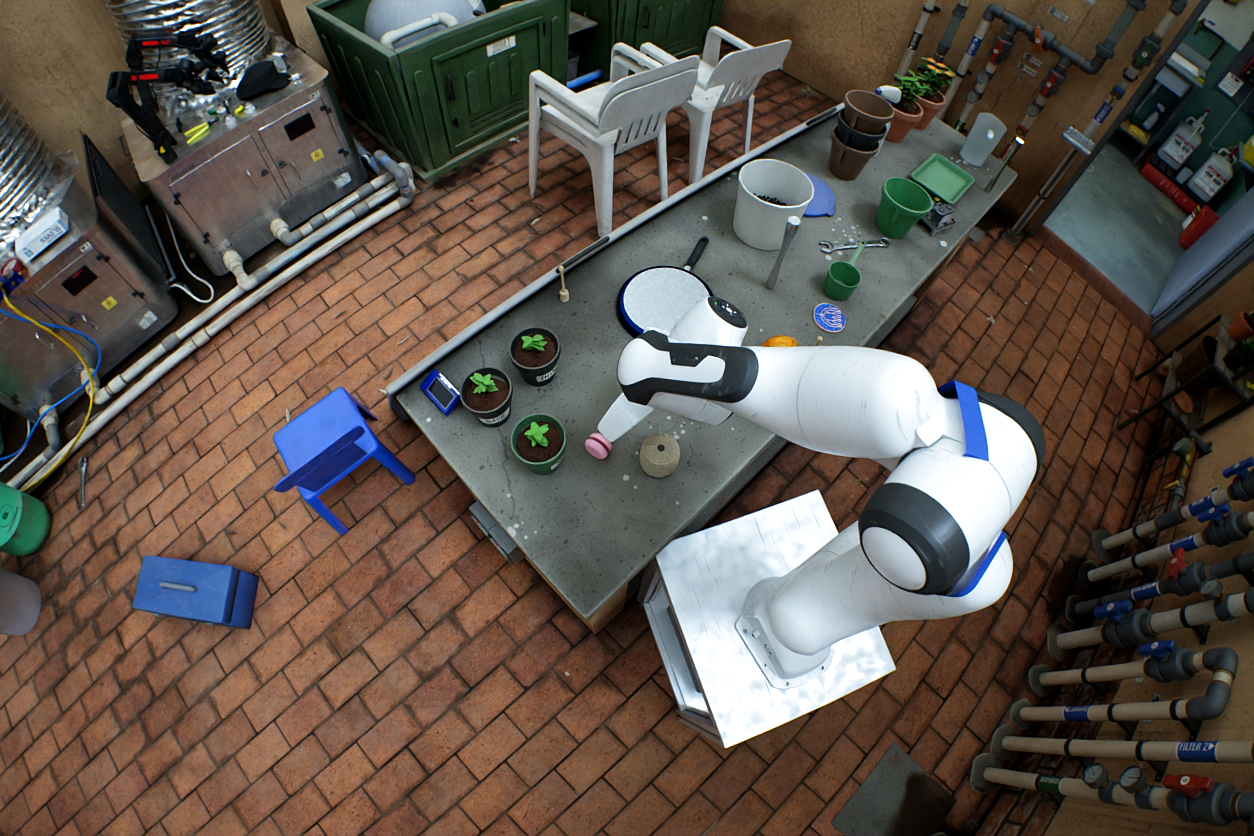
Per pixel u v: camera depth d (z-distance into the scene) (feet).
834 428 1.560
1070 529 6.305
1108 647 5.069
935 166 5.252
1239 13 7.507
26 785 3.848
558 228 7.912
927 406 1.423
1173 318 7.505
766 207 3.960
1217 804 2.234
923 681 5.413
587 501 3.381
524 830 4.568
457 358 3.769
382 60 6.330
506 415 3.482
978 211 4.992
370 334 6.908
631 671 5.345
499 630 5.431
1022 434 1.379
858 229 4.644
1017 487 1.326
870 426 1.450
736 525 3.632
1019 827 4.156
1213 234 7.739
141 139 5.750
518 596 5.607
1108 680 4.366
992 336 7.647
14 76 4.858
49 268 4.733
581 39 9.098
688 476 3.495
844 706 5.275
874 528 1.370
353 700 4.959
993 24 6.886
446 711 5.023
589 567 3.203
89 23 5.302
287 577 5.442
